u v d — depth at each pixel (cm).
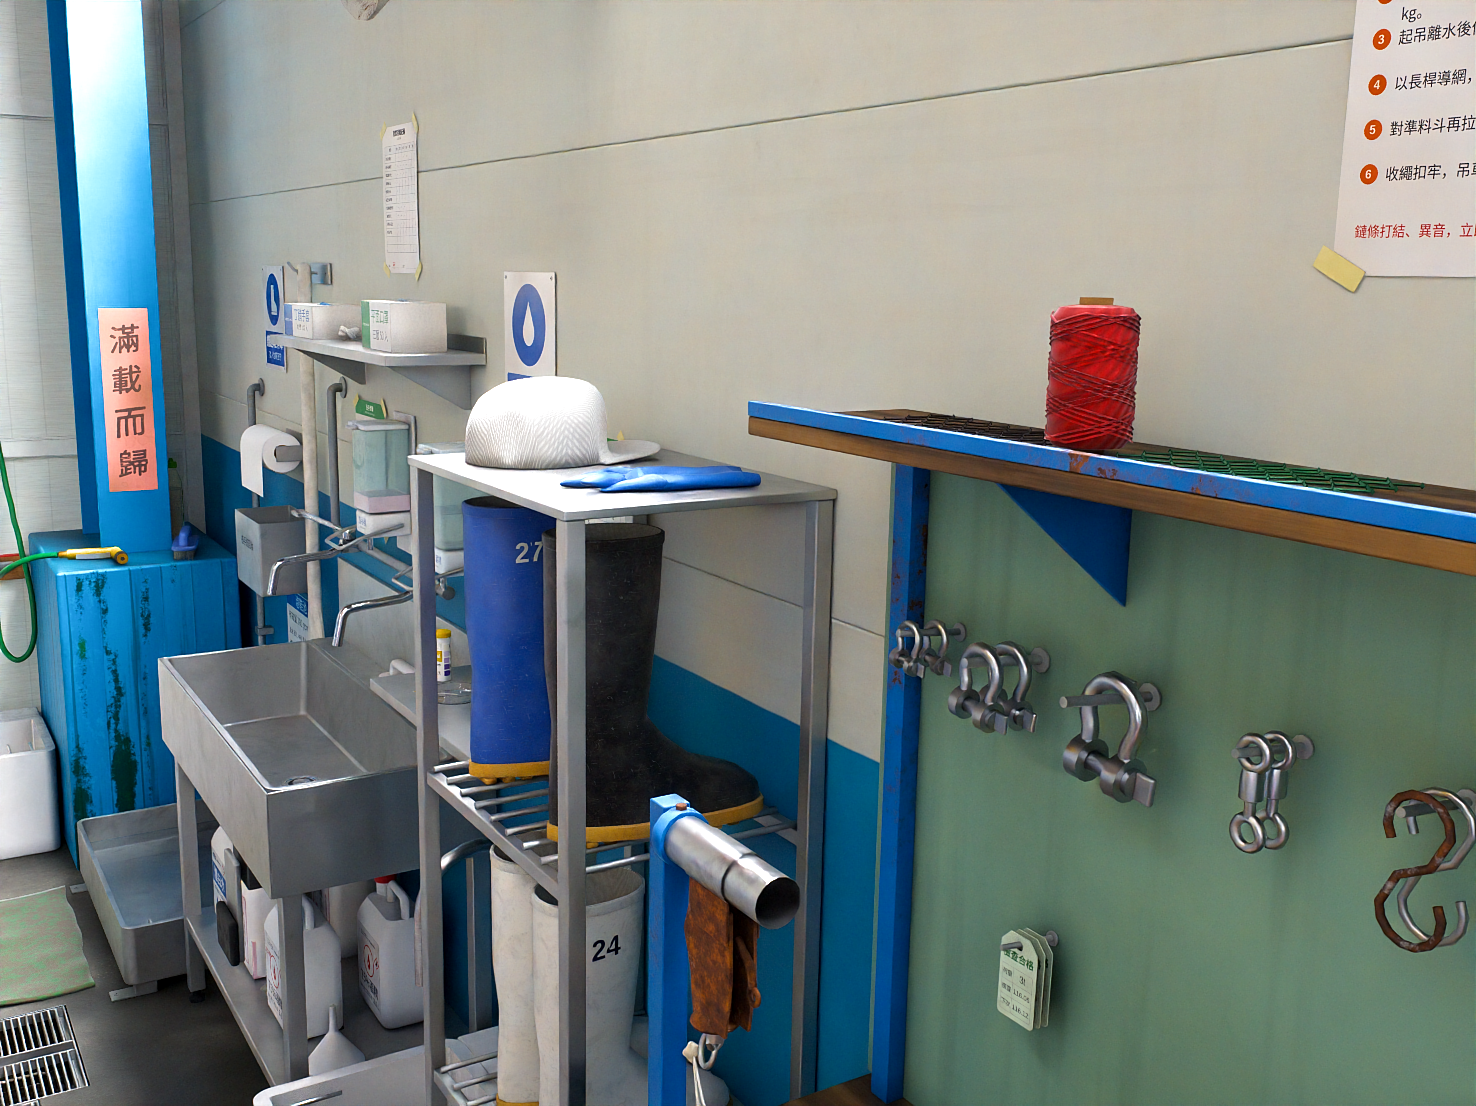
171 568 414.6
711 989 133.1
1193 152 121.7
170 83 456.6
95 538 448.5
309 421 347.5
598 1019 176.9
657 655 212.9
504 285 248.9
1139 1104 133.4
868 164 159.9
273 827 248.2
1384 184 106.8
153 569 412.0
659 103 198.6
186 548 416.0
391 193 295.9
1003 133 141.1
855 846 173.1
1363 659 109.4
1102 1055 137.0
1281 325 115.7
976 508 145.9
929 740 155.7
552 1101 178.9
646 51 200.5
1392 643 107.2
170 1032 330.0
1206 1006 125.5
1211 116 119.8
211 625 423.5
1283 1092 119.2
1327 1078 115.4
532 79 233.3
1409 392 106.7
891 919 160.2
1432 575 104.0
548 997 175.6
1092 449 115.8
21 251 444.2
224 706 337.2
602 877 185.1
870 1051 170.2
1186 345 124.1
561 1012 163.6
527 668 189.1
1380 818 109.3
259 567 359.6
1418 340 105.7
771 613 184.9
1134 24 126.0
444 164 269.8
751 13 177.3
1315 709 113.4
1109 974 135.3
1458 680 103.0
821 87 166.2
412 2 277.0
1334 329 111.6
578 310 225.9
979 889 150.6
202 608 421.2
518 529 184.3
